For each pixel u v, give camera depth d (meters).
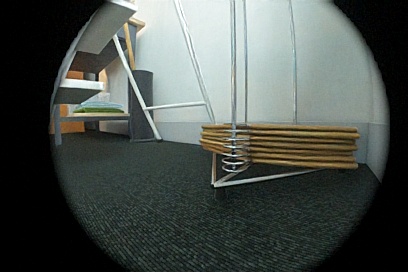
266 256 0.133
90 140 0.967
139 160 0.492
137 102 0.879
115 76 1.545
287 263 0.121
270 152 0.331
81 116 0.791
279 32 0.545
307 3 0.471
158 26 1.017
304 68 0.505
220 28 0.704
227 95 0.703
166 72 0.973
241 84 0.657
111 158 0.507
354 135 0.264
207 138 0.485
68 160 0.447
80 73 1.737
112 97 1.618
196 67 0.489
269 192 0.271
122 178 0.332
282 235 0.161
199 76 0.501
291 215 0.198
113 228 0.165
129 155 0.560
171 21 0.926
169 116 0.976
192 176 0.356
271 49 0.569
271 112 0.586
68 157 0.486
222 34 0.699
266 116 0.599
